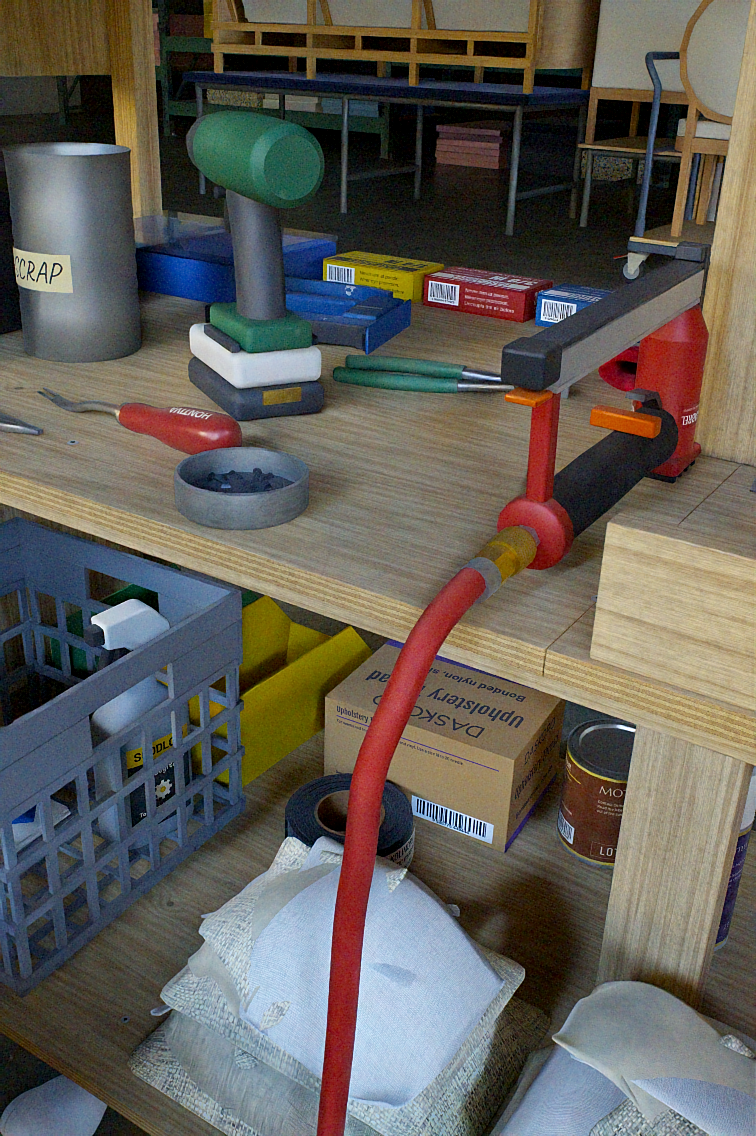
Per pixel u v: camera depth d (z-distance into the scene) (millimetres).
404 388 890
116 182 896
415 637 516
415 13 6146
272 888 927
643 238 4981
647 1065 766
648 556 485
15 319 1013
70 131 10940
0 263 983
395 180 8297
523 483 720
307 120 9968
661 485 725
